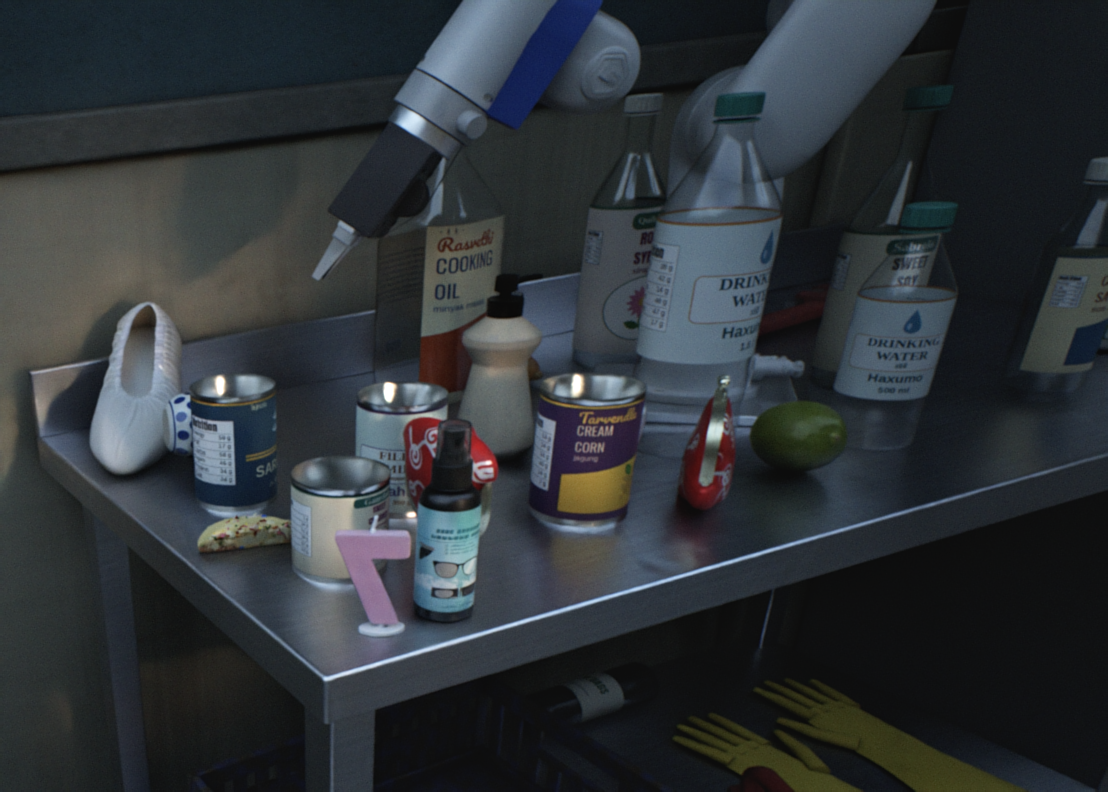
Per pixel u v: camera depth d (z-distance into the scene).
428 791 1.431
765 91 0.870
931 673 1.669
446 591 0.708
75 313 1.171
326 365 1.264
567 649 0.742
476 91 0.841
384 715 1.367
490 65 0.830
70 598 1.323
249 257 1.221
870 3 0.826
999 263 1.446
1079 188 1.349
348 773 0.773
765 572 0.786
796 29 0.850
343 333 1.255
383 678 0.687
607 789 1.423
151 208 1.154
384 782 1.424
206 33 1.099
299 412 1.172
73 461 1.087
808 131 0.875
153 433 1.039
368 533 0.683
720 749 1.468
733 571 0.773
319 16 1.135
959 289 1.497
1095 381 1.039
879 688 1.753
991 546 1.543
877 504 0.833
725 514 0.839
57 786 1.441
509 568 0.786
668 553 0.787
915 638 1.677
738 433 0.997
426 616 0.725
